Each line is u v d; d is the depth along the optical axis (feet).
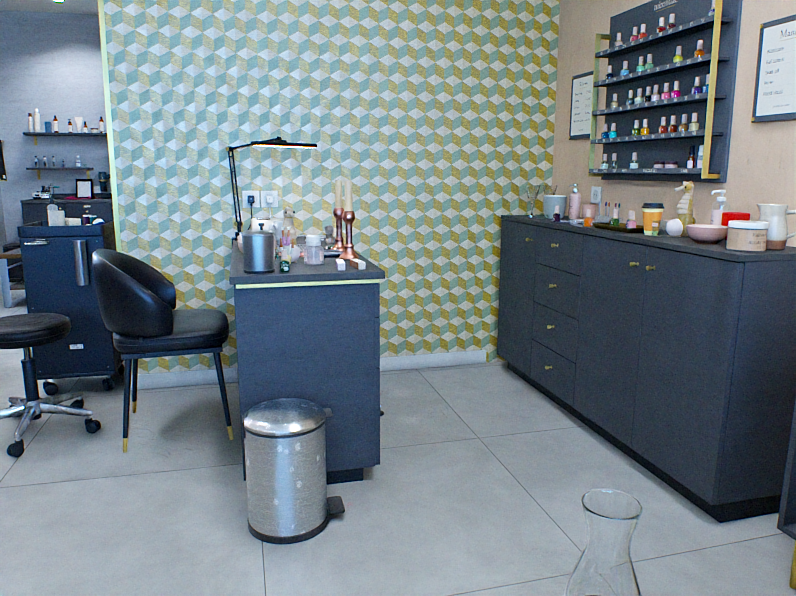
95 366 9.845
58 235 9.339
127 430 7.837
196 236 9.964
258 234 6.379
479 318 11.512
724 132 7.169
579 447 8.096
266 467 5.801
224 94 9.670
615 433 7.751
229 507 6.595
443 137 10.694
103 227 9.524
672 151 8.066
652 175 8.489
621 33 9.004
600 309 7.968
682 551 5.831
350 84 10.131
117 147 9.421
